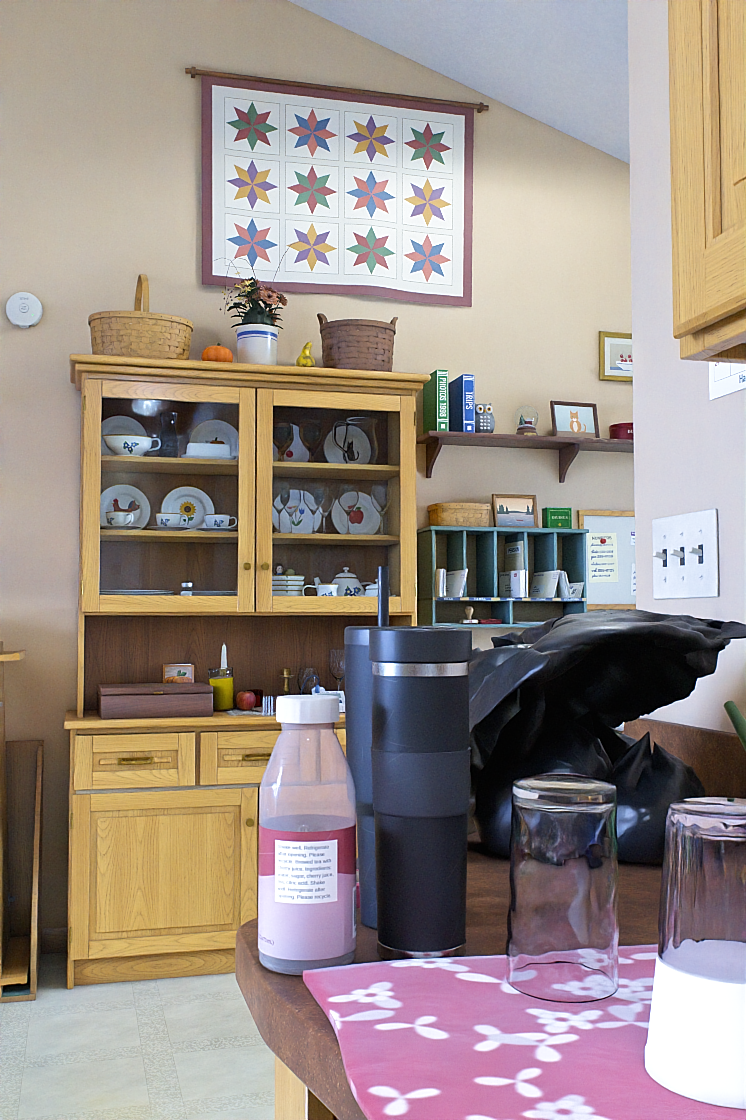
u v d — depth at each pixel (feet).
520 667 3.342
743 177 2.663
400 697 2.526
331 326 13.044
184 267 13.487
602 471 14.762
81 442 12.014
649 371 5.240
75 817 11.449
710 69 2.822
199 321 13.499
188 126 13.591
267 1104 8.687
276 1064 2.819
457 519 13.601
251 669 13.372
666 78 5.121
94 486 11.960
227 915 11.795
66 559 12.957
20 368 12.938
